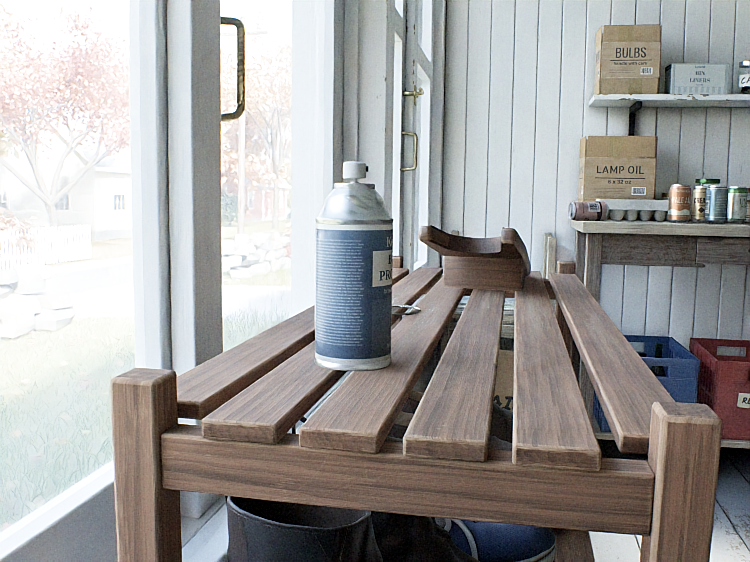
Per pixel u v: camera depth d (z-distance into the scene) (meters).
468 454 0.369
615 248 2.244
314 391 0.465
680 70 2.439
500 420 1.152
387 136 1.342
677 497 0.350
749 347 2.579
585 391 2.302
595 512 0.363
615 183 2.476
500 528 0.759
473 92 2.725
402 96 1.990
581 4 2.611
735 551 1.842
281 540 0.481
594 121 2.649
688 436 0.346
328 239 0.510
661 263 2.221
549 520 0.369
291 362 0.538
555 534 0.853
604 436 2.315
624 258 2.242
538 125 2.691
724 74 2.418
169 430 0.415
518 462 0.364
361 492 0.388
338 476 0.389
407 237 2.061
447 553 0.615
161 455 0.410
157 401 0.405
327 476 0.391
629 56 2.446
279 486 0.397
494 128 2.724
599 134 2.650
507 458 0.378
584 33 2.620
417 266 2.493
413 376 0.508
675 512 0.351
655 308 2.679
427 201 2.659
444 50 2.721
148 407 0.404
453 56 2.725
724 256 2.181
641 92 2.450
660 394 0.459
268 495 0.399
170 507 0.425
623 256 2.242
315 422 0.395
